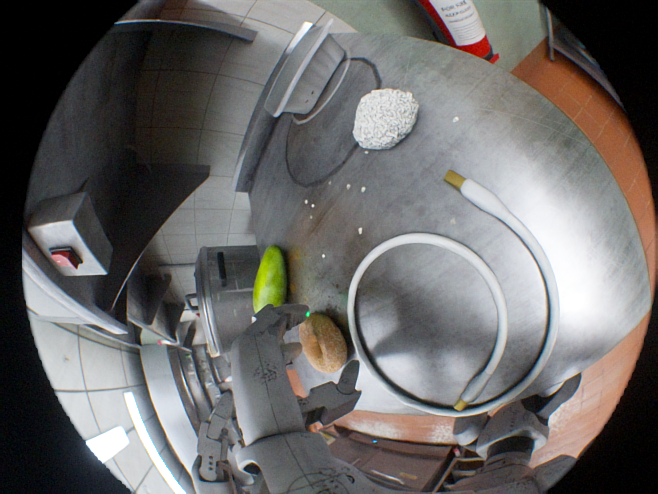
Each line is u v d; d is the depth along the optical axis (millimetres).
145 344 1526
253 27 144
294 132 281
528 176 64
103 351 589
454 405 91
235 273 439
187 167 364
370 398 171
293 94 194
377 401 163
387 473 578
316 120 229
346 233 192
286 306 181
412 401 124
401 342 144
